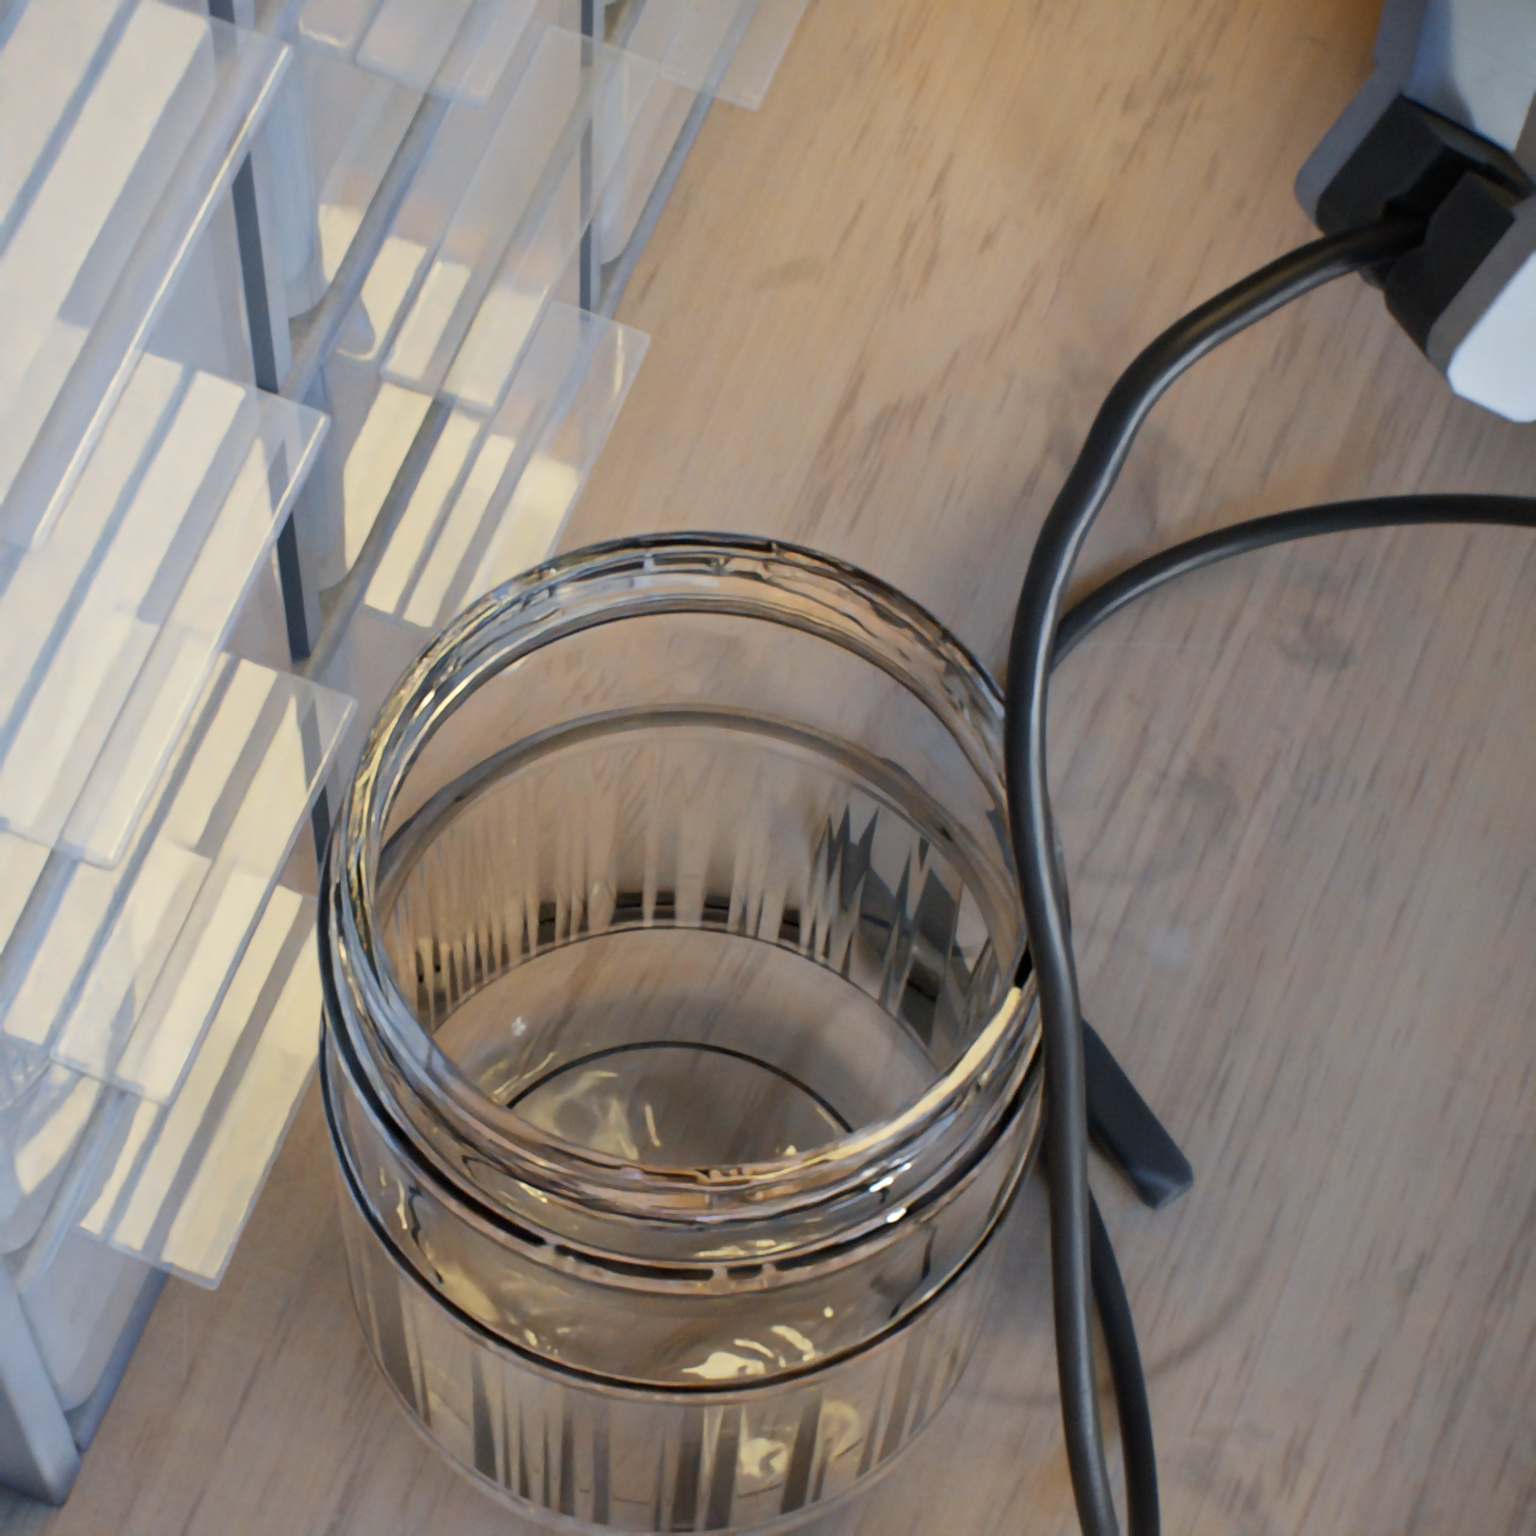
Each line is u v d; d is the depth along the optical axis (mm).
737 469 693
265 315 511
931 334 702
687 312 703
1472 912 665
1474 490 691
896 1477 635
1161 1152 643
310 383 532
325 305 532
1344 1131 653
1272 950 663
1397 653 681
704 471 693
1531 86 476
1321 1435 636
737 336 702
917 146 714
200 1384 641
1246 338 701
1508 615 683
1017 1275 646
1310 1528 631
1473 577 685
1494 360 455
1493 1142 652
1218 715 677
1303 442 694
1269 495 691
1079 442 694
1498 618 683
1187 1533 631
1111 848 670
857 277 705
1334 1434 636
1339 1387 639
